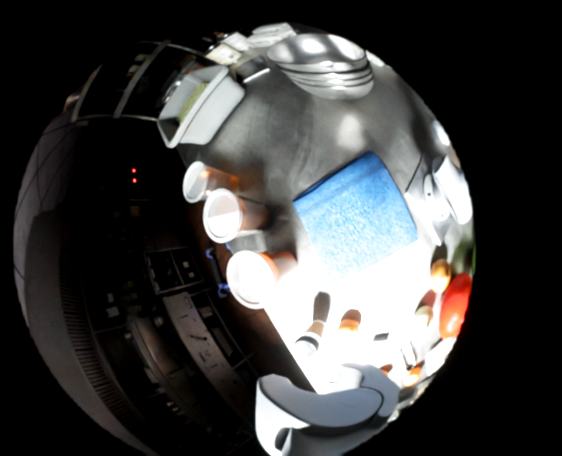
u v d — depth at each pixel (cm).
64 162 98.5
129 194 230.7
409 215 16.7
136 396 94.8
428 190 11.4
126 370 118.3
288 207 38.3
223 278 199.0
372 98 13.6
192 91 52.0
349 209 26.6
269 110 35.9
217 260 202.6
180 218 259.5
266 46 22.9
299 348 28.0
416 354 11.0
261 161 41.4
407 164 15.2
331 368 31.3
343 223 27.9
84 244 153.6
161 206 321.7
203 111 38.3
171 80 84.3
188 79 42.9
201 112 38.3
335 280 30.1
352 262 27.2
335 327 31.8
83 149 194.9
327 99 23.3
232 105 41.6
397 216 19.0
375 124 17.5
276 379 9.8
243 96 39.7
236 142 46.4
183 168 244.2
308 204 32.8
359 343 26.6
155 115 438.2
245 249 49.1
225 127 48.9
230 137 47.9
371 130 19.1
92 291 152.4
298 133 32.3
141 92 271.1
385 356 19.8
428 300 13.2
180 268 237.6
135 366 133.4
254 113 39.6
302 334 29.7
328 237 30.5
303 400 5.3
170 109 57.2
